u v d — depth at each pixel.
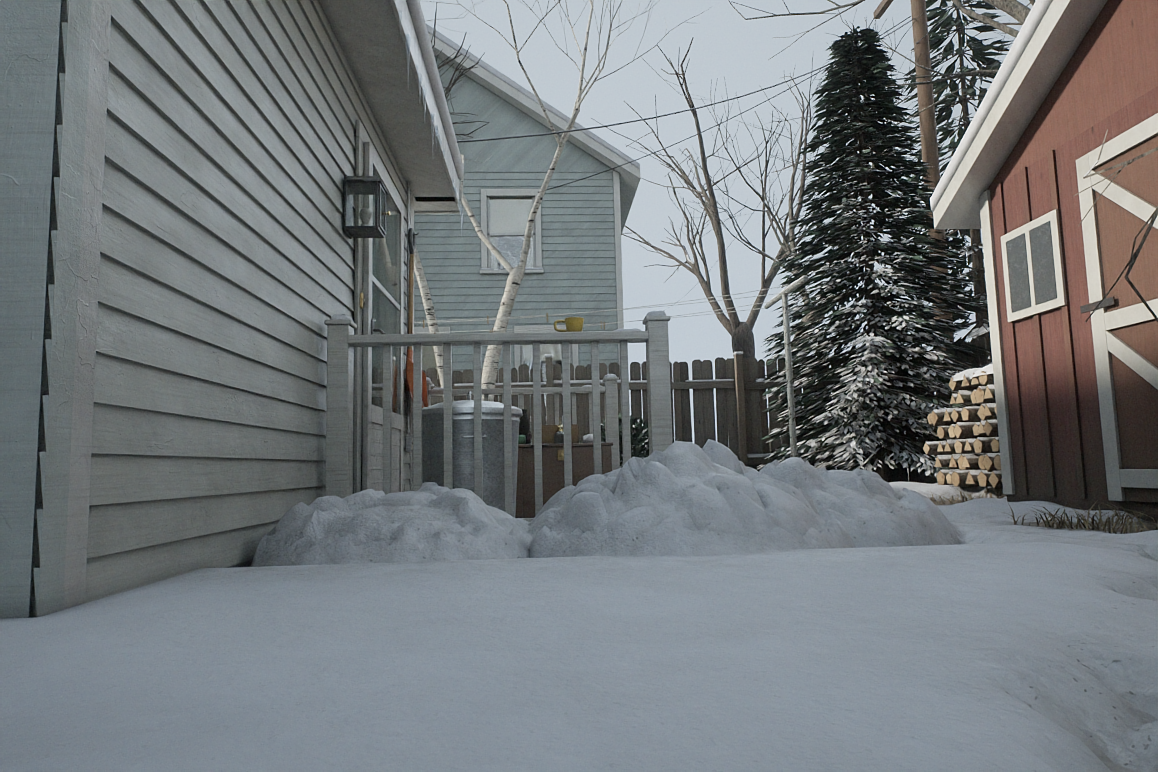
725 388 9.307
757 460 9.204
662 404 3.083
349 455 3.017
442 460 3.148
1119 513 3.684
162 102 1.798
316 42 3.096
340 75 3.441
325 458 3.088
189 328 1.914
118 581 1.579
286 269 2.671
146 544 1.686
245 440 2.273
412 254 5.000
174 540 1.813
